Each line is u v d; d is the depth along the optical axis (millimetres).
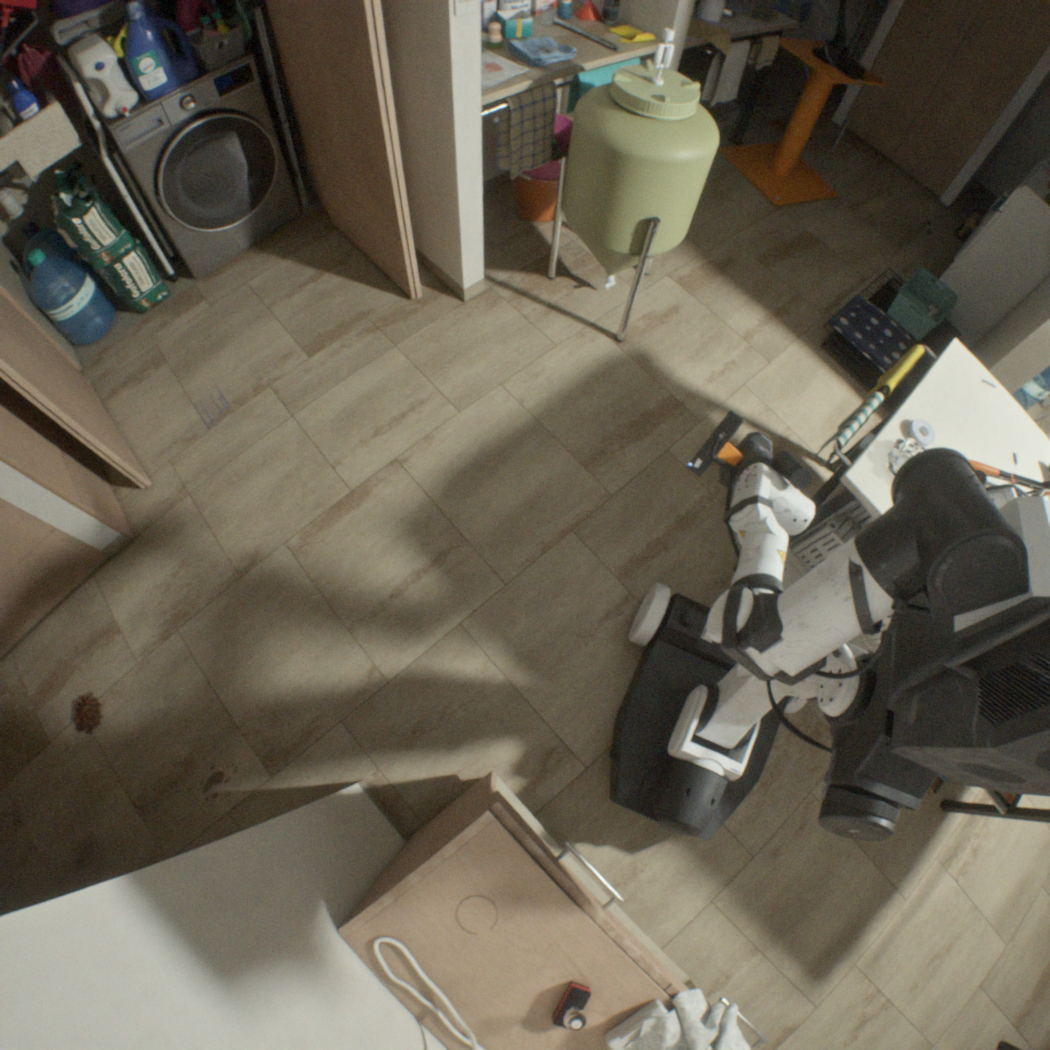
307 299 2121
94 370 1985
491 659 1688
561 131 2069
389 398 1972
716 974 1384
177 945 441
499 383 2011
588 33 1517
